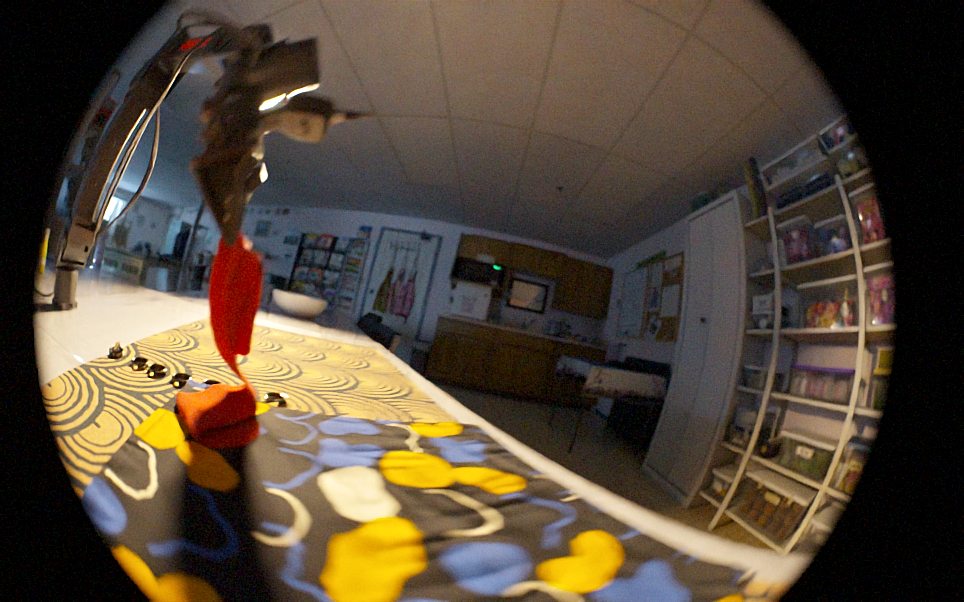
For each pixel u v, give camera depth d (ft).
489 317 11.822
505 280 11.700
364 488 0.455
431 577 0.257
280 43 0.389
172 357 0.593
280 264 13.765
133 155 4.187
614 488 4.144
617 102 3.590
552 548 0.348
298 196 12.220
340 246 13.369
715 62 1.441
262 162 8.217
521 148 6.179
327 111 0.575
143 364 0.399
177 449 0.262
